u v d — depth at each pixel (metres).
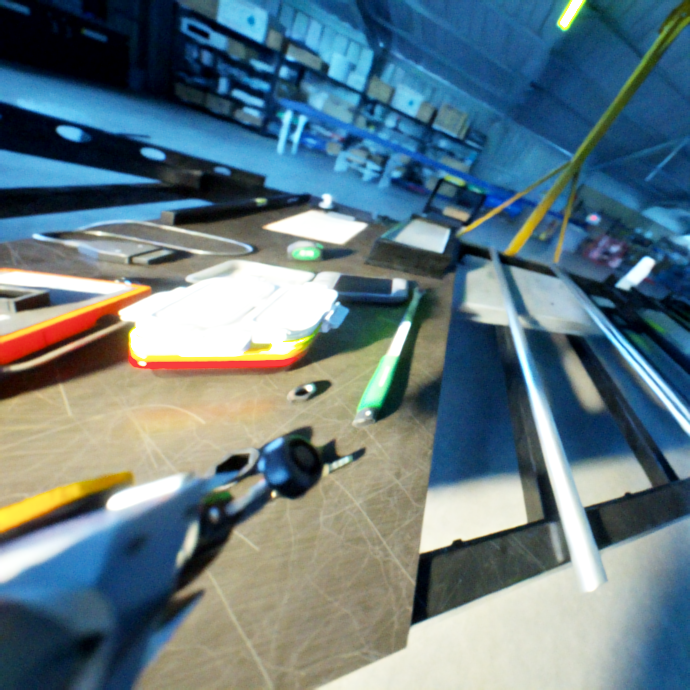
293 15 4.146
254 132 4.118
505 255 1.673
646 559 0.738
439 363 0.552
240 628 0.205
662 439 1.242
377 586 0.250
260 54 4.293
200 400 0.329
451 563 0.292
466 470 0.764
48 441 0.252
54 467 0.240
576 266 4.611
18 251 0.415
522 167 6.573
